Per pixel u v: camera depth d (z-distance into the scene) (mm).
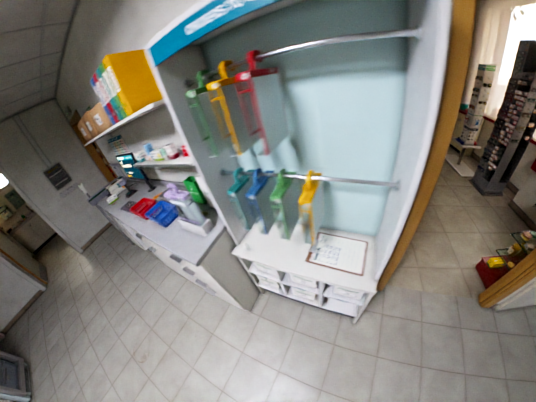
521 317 699
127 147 1626
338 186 853
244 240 1155
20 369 812
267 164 959
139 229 1202
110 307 1620
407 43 388
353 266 842
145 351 1216
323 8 420
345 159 747
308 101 655
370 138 640
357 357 983
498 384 511
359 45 455
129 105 718
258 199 802
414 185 410
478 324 829
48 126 1910
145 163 1156
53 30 737
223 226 1037
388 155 647
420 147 353
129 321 1468
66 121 2158
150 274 1956
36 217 3013
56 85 1581
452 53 345
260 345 1196
